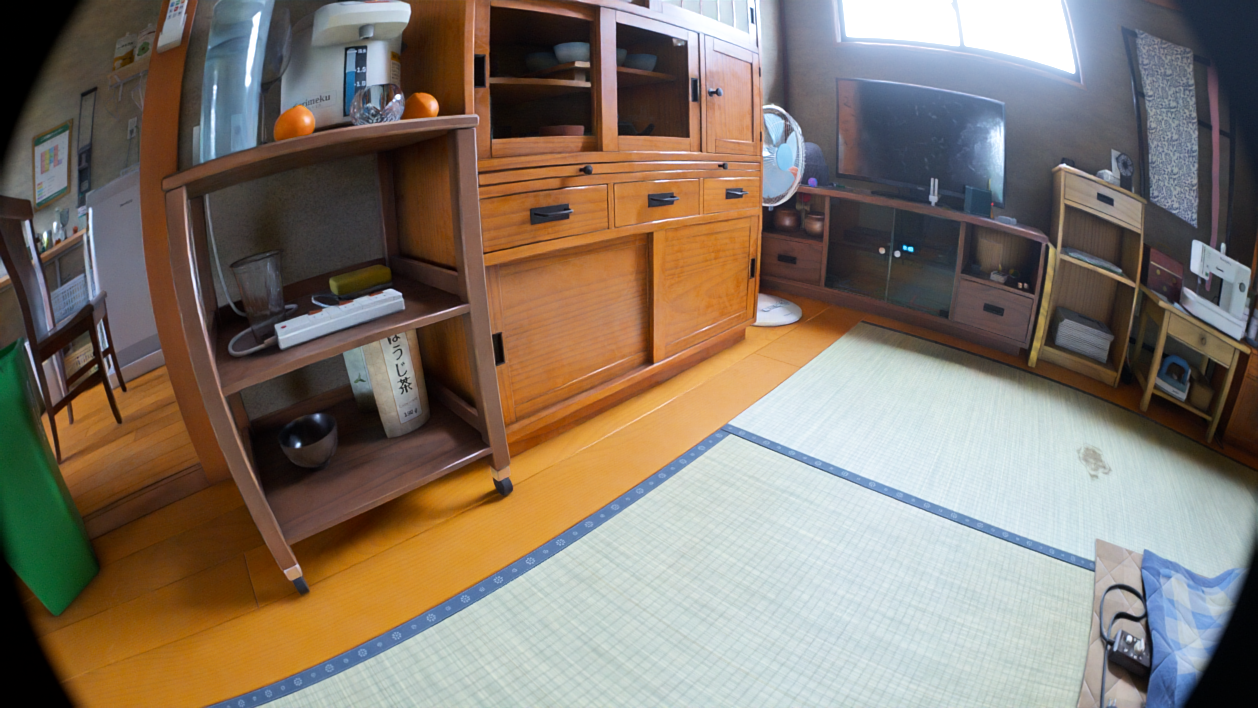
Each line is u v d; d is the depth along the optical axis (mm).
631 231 972
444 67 649
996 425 947
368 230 949
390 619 549
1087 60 860
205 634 407
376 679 451
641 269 1062
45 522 233
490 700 453
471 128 592
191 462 811
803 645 518
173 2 325
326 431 726
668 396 1160
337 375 979
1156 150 703
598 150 872
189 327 377
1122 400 951
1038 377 1165
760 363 1321
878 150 1604
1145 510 504
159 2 845
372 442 770
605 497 825
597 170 864
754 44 1113
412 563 657
